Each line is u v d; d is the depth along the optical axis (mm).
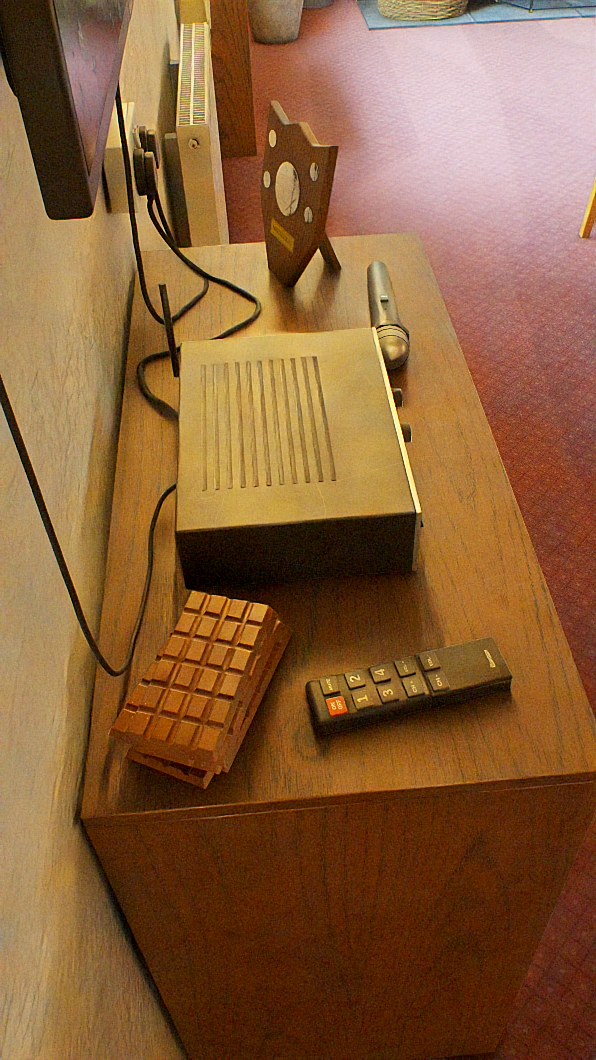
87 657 783
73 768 706
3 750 540
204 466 845
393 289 1221
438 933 922
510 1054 1267
